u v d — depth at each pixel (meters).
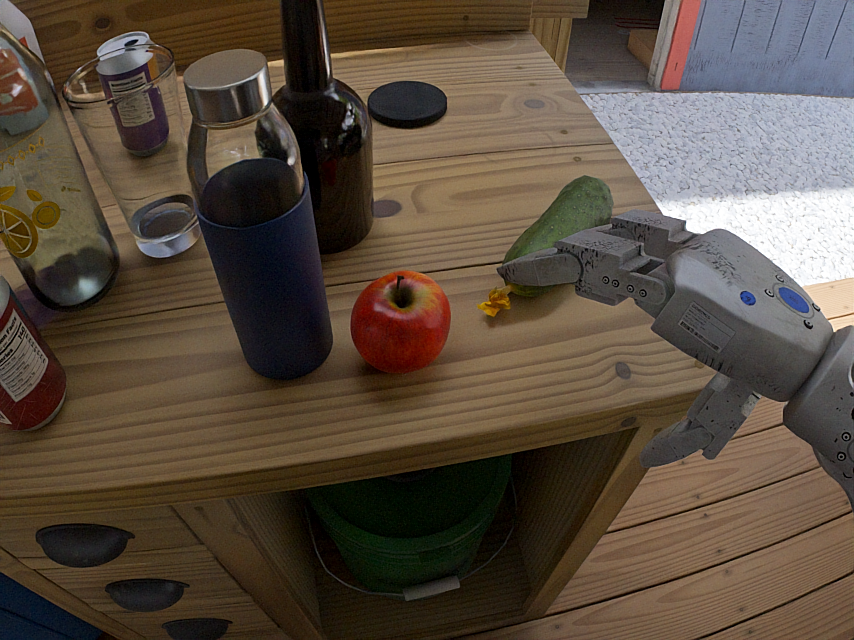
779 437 1.412
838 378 0.230
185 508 0.470
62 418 0.398
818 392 0.235
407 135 0.616
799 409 0.242
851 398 0.226
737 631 1.108
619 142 2.218
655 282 0.264
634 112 2.357
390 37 0.768
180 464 0.380
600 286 0.286
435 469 0.866
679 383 0.426
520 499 1.091
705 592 1.171
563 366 0.435
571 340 0.450
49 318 0.457
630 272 0.273
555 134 0.623
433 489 0.846
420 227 0.526
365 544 0.793
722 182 2.078
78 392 0.413
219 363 0.433
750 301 0.247
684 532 1.264
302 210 0.334
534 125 0.633
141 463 0.379
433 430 0.402
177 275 0.488
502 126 0.630
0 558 0.503
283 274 0.349
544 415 0.409
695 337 0.257
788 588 1.159
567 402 0.416
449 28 0.771
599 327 0.458
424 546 0.790
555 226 0.460
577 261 0.290
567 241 0.292
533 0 0.791
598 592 1.184
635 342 0.449
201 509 0.475
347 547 0.880
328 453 0.389
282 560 0.774
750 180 2.100
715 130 2.318
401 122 0.618
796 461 1.366
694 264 0.258
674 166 2.131
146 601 0.582
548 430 0.416
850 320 1.666
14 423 0.367
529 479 1.012
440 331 0.400
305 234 0.347
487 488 0.847
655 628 1.128
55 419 0.397
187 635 0.719
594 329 0.457
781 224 1.950
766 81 2.519
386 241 0.515
